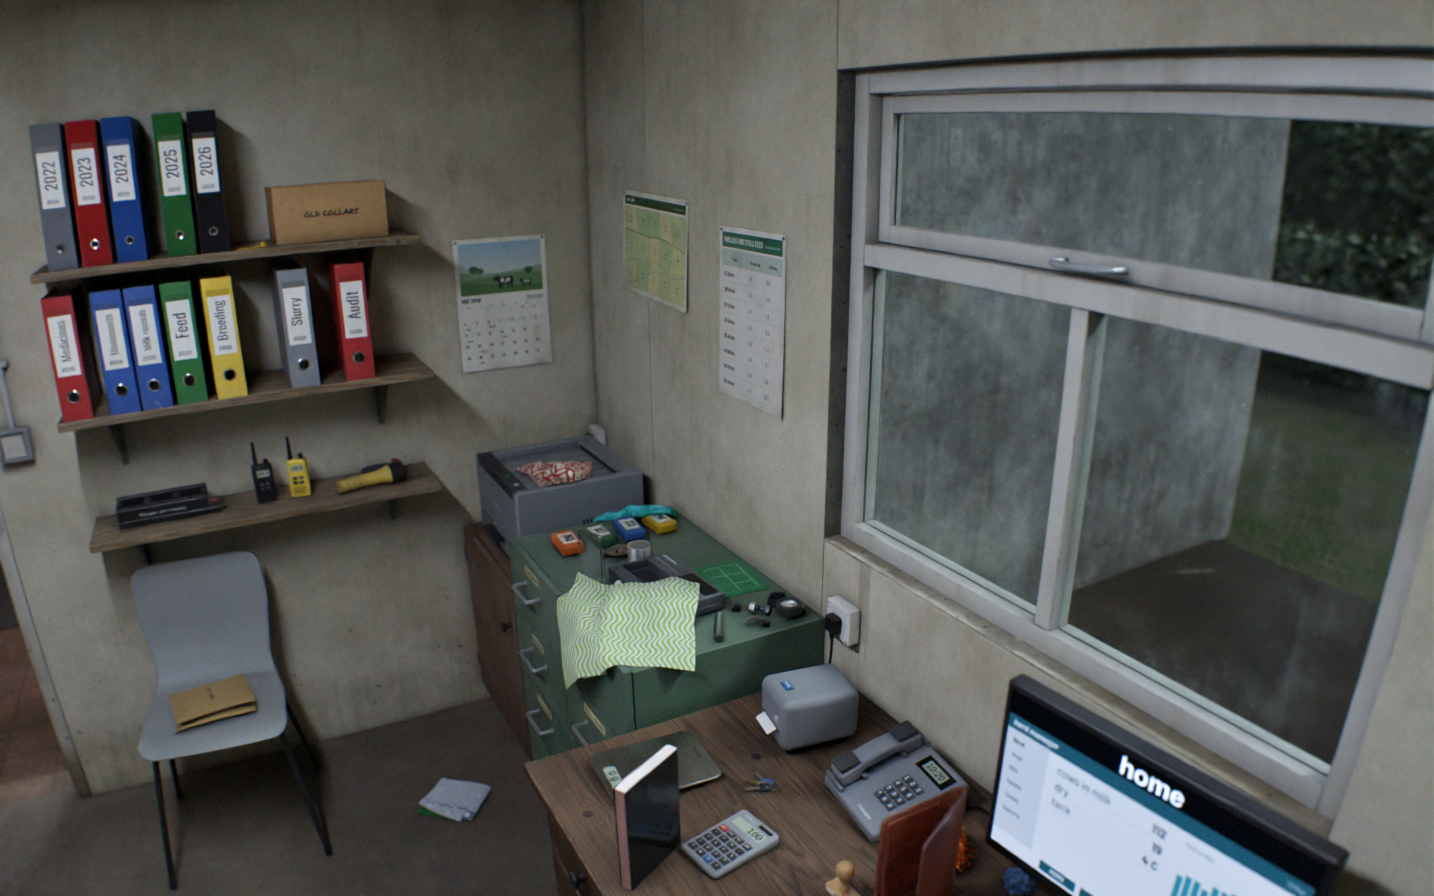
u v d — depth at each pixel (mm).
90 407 2162
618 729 2023
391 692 3135
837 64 1767
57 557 2460
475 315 2904
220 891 2357
